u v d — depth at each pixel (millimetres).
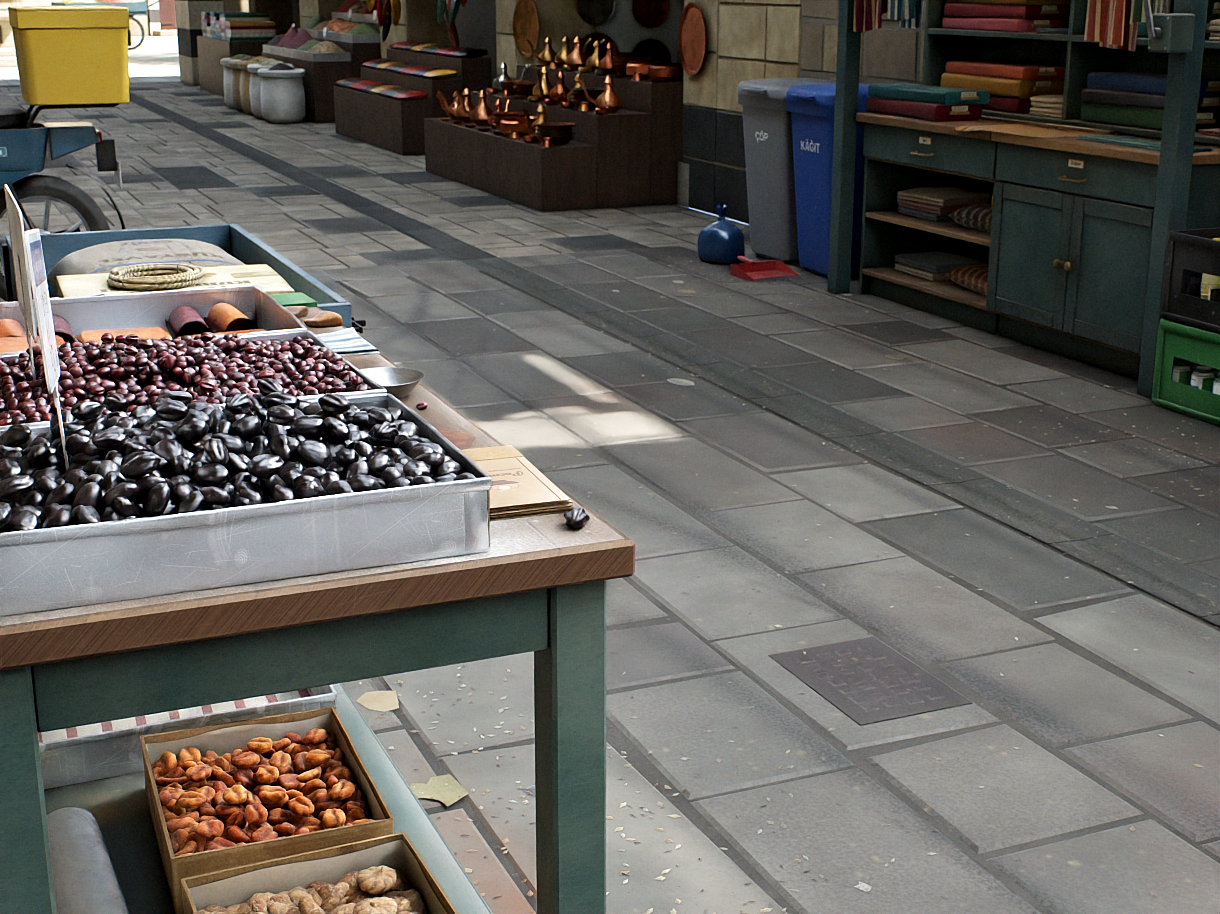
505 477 1624
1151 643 3260
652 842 2507
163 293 2282
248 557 1366
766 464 4462
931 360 5700
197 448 1444
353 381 1761
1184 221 5031
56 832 1980
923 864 2445
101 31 5962
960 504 4140
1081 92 5951
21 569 1298
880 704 2980
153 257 3353
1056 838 2529
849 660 3168
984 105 6409
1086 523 3981
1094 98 5806
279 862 1915
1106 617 3392
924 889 2378
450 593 1422
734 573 3643
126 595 1335
